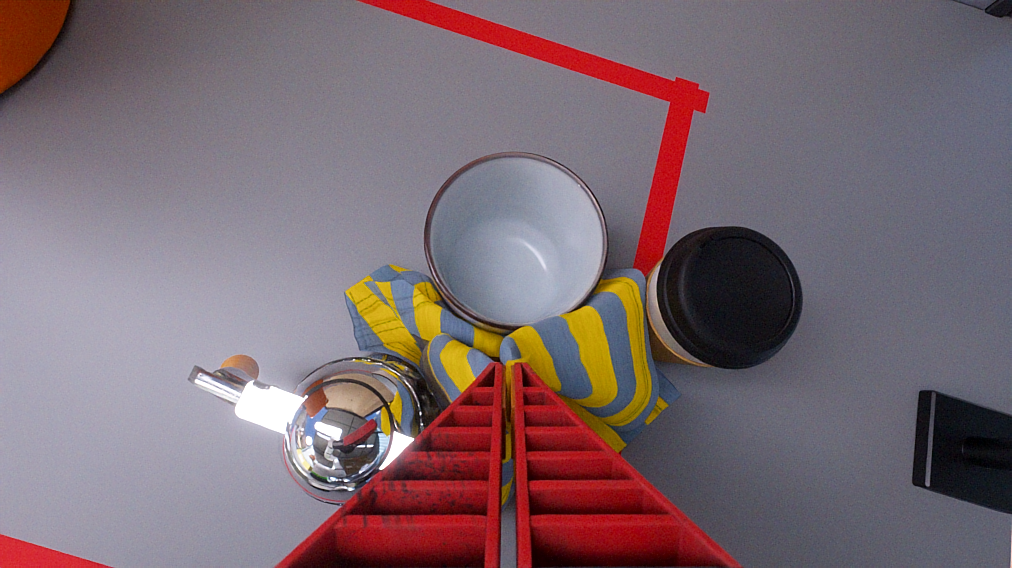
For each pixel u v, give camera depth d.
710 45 0.381
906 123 0.382
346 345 0.304
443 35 0.361
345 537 0.098
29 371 0.284
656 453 0.307
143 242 0.307
